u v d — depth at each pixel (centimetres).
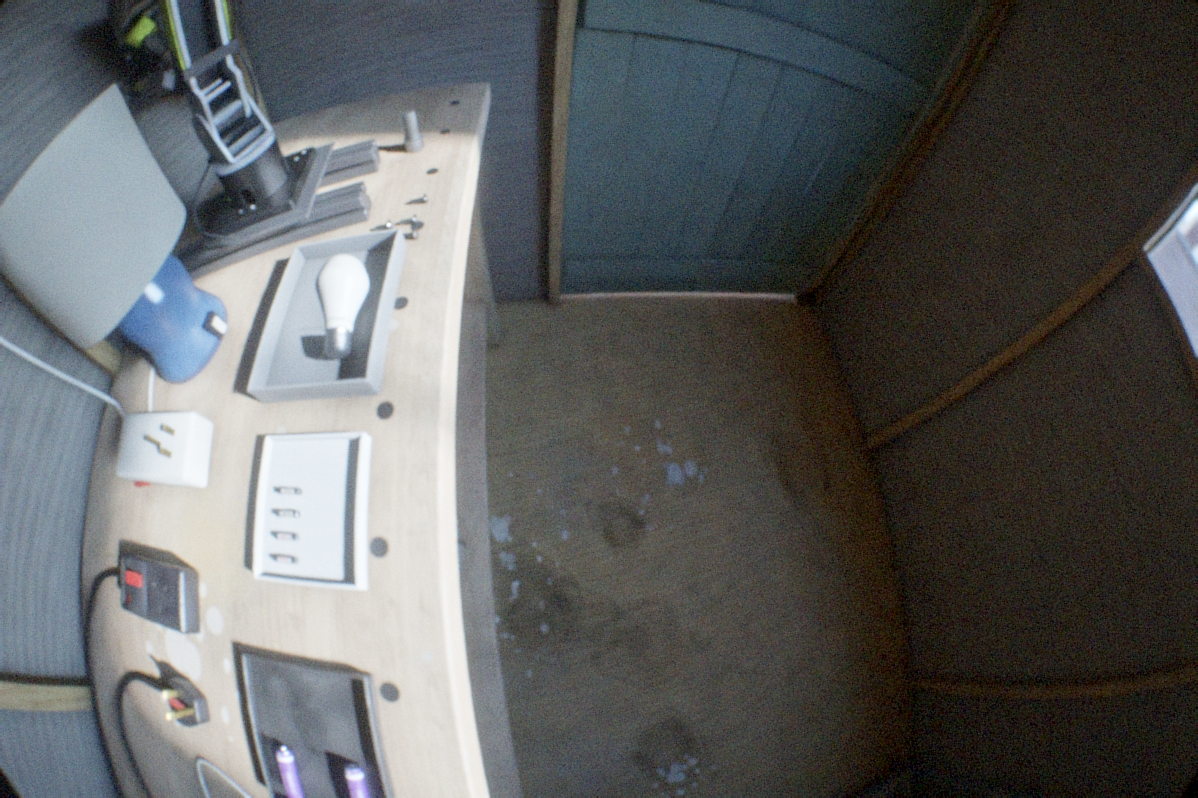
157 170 18.1
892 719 84.7
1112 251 33.9
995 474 74.9
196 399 30.2
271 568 24.6
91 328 15.2
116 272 15.7
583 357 135.2
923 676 86.3
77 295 12.6
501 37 60.8
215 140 26.2
